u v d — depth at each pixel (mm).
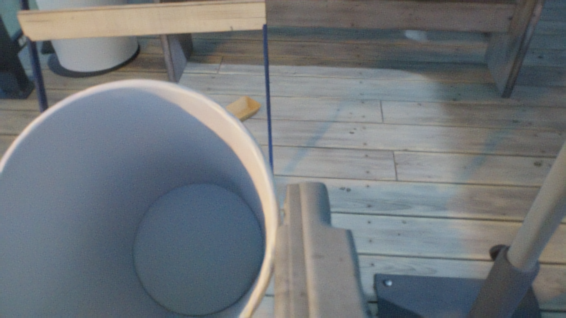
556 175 666
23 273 131
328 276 88
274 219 118
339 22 1779
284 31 2200
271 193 119
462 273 1228
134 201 193
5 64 1776
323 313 80
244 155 138
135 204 195
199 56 2046
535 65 1963
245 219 203
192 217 204
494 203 1404
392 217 1371
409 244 1300
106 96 131
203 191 207
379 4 1717
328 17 1769
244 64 1994
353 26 1785
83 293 155
